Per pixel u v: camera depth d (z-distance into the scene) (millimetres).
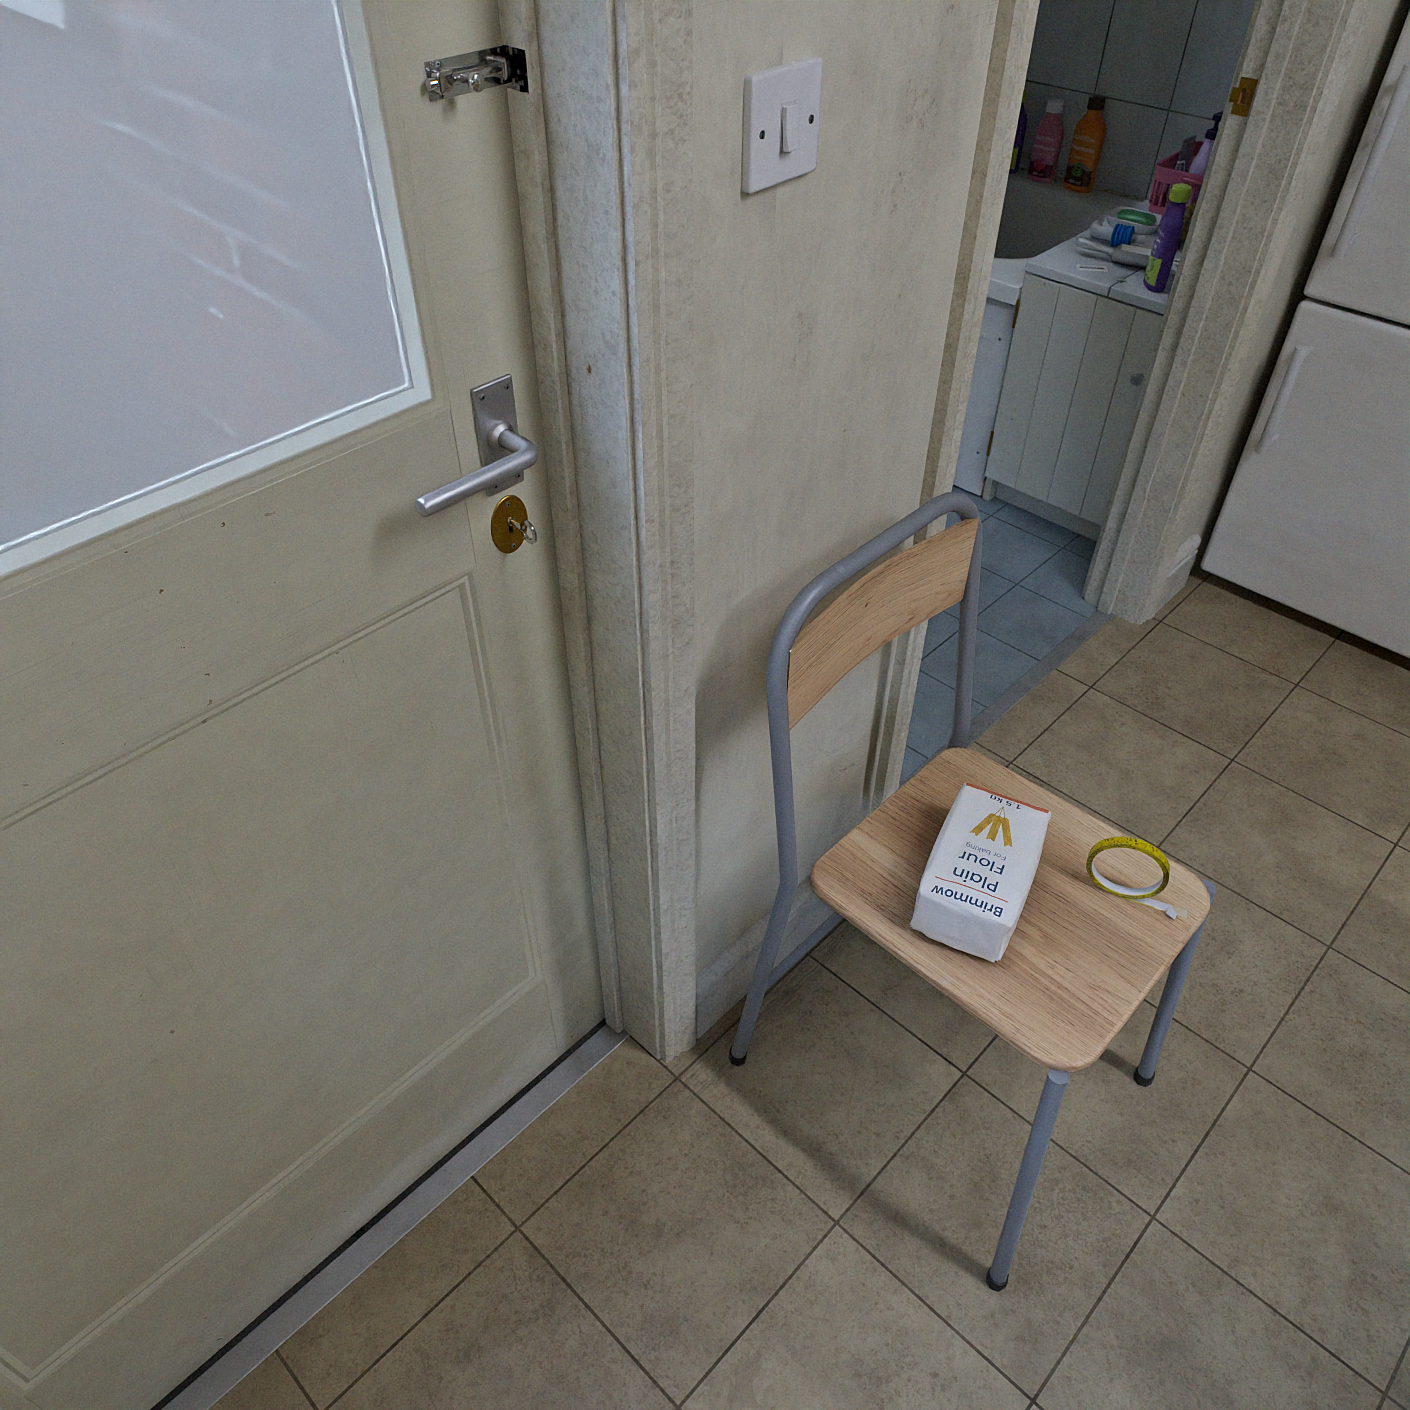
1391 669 2298
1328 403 2124
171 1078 1073
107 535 766
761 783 1451
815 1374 1340
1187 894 1305
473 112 811
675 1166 1527
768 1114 1583
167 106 681
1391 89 1816
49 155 648
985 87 1074
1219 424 2102
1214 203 1876
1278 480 2264
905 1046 1662
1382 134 1805
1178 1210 1484
